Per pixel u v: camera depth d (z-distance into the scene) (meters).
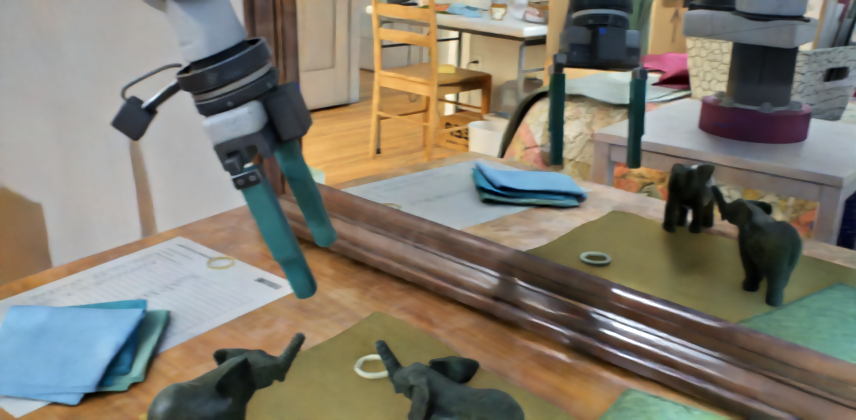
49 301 0.894
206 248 1.010
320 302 0.886
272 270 0.956
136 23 1.344
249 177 0.640
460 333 0.826
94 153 1.565
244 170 0.644
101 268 0.965
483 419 0.580
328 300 0.890
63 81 1.566
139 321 0.823
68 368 0.753
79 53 1.496
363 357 0.774
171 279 0.937
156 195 1.456
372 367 0.769
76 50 1.500
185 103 1.316
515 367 0.770
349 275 0.942
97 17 1.420
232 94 0.639
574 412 0.707
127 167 1.496
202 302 0.888
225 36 0.635
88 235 1.680
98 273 0.953
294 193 0.746
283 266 0.673
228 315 0.863
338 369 0.766
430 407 0.592
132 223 1.543
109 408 0.720
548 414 0.700
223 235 1.045
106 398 0.734
